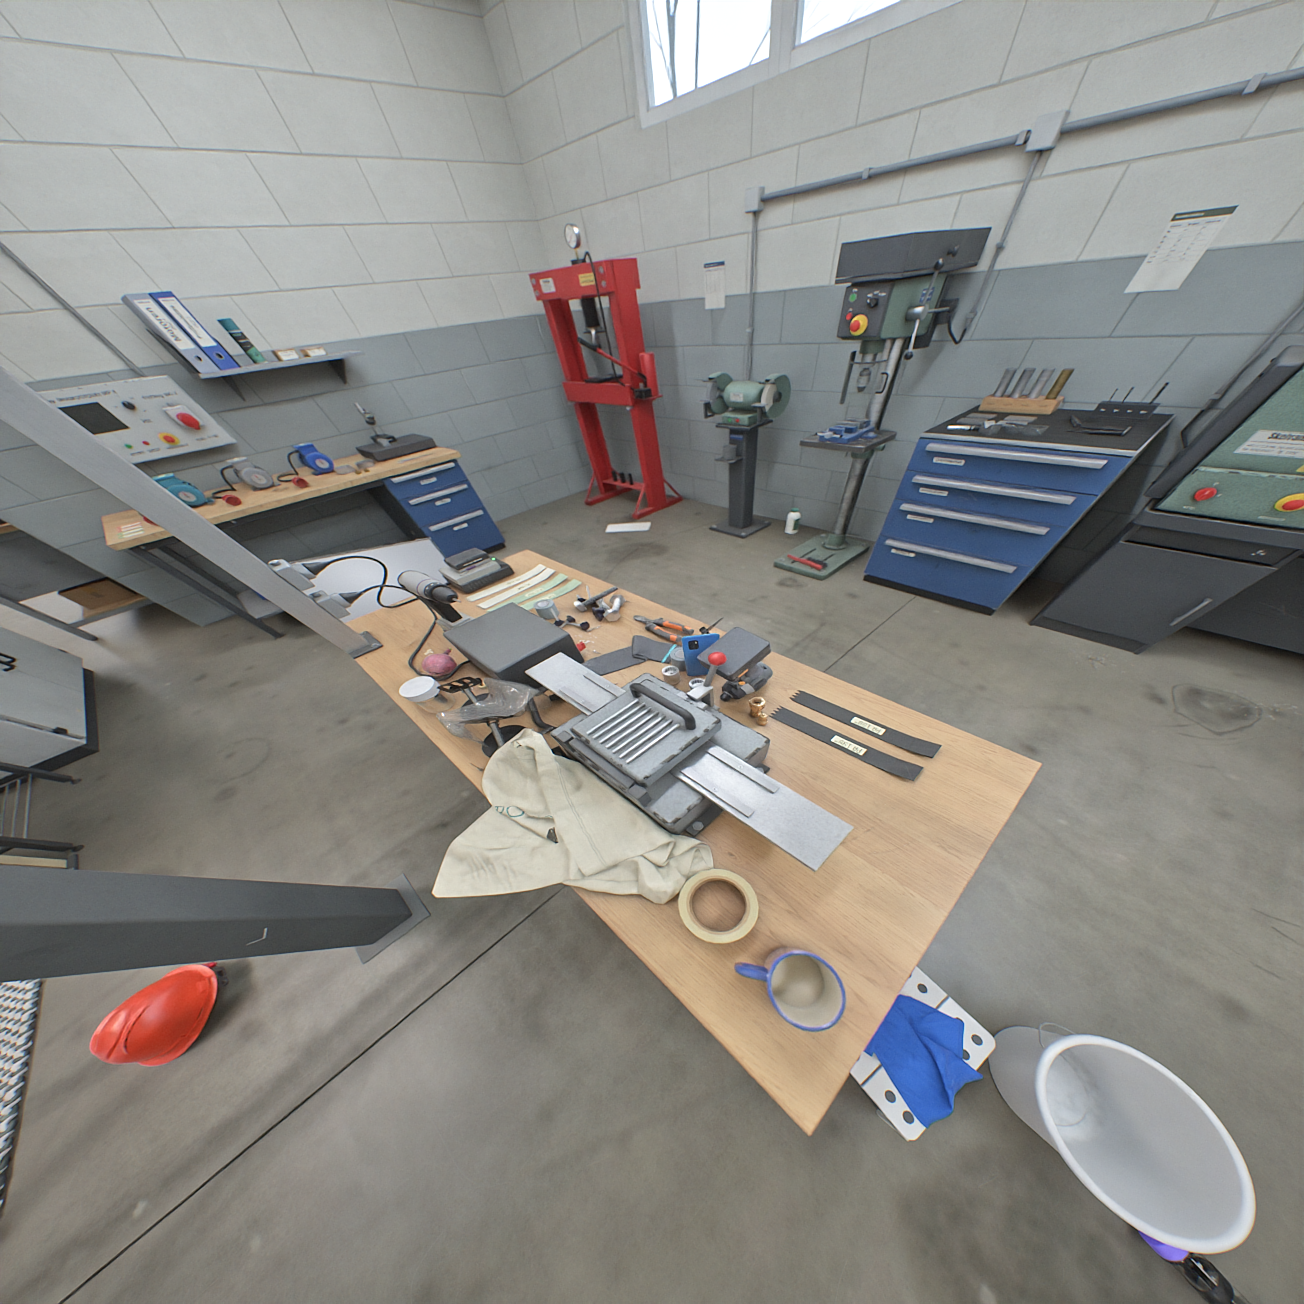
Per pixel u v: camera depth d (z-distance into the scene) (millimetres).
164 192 1756
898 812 638
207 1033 1128
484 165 2305
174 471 2255
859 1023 464
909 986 922
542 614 1090
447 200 2295
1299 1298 717
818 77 1516
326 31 1770
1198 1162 721
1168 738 1525
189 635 2678
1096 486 1461
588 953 1187
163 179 1737
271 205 1943
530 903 1299
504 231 2525
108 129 1606
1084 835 1304
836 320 2024
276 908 927
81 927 636
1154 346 1496
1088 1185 677
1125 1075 845
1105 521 1955
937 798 649
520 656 819
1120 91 1201
